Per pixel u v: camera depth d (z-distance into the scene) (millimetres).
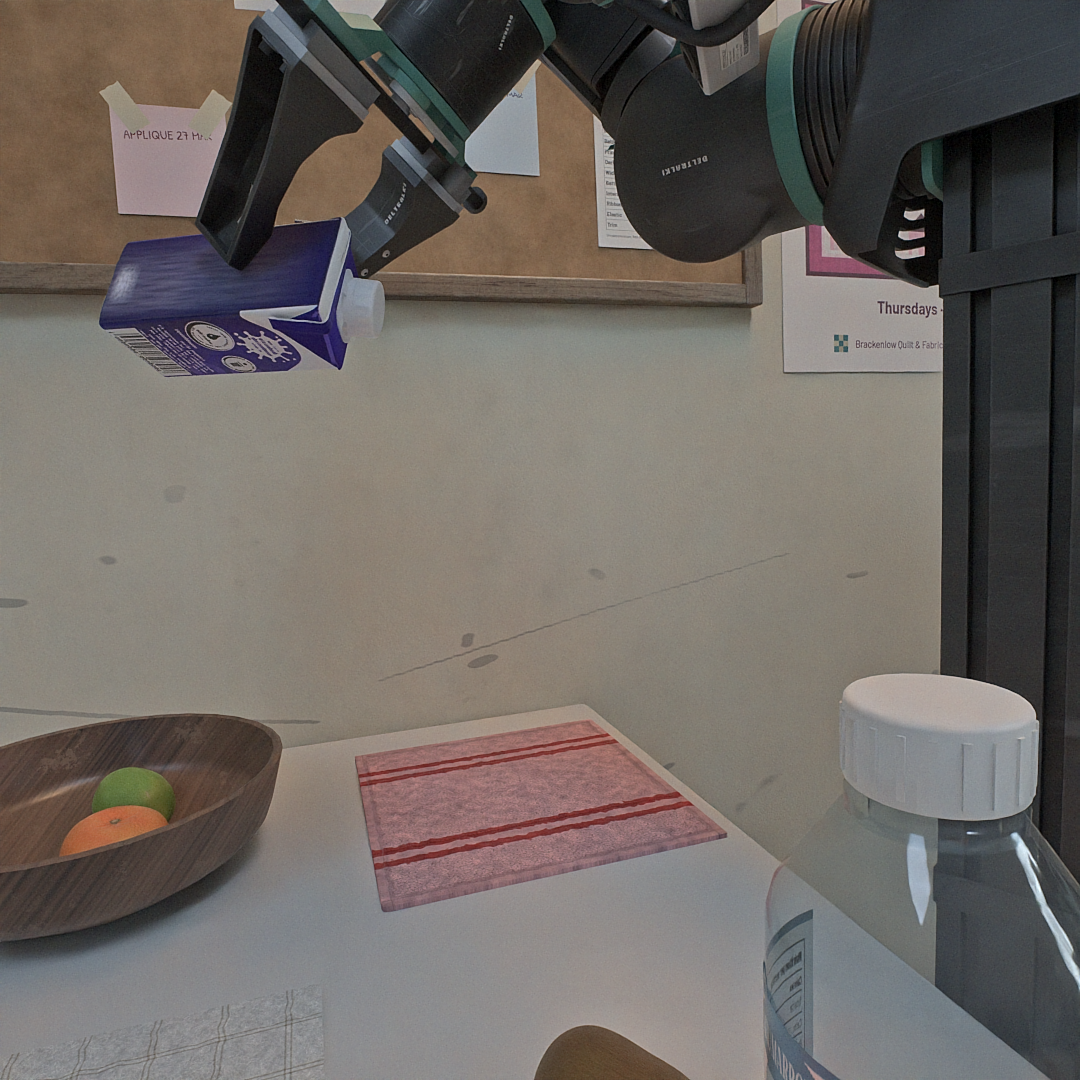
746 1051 317
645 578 808
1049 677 320
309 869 482
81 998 368
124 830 435
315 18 247
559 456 767
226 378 664
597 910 424
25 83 585
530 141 713
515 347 743
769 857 471
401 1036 335
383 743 700
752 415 833
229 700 687
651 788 570
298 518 693
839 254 849
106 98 602
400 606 729
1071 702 307
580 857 475
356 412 701
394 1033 337
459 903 437
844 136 324
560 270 734
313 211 660
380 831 521
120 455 643
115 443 641
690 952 384
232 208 301
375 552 717
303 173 655
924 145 310
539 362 752
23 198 592
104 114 604
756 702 866
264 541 685
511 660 769
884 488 898
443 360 722
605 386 776
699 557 827
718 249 408
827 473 870
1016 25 275
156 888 403
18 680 632
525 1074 311
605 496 786
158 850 397
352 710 723
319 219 662
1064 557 311
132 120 609
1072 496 300
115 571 649
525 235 721
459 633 749
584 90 427
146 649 662
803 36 342
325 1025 344
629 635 808
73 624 642
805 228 832
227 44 628
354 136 665
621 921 413
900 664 928
